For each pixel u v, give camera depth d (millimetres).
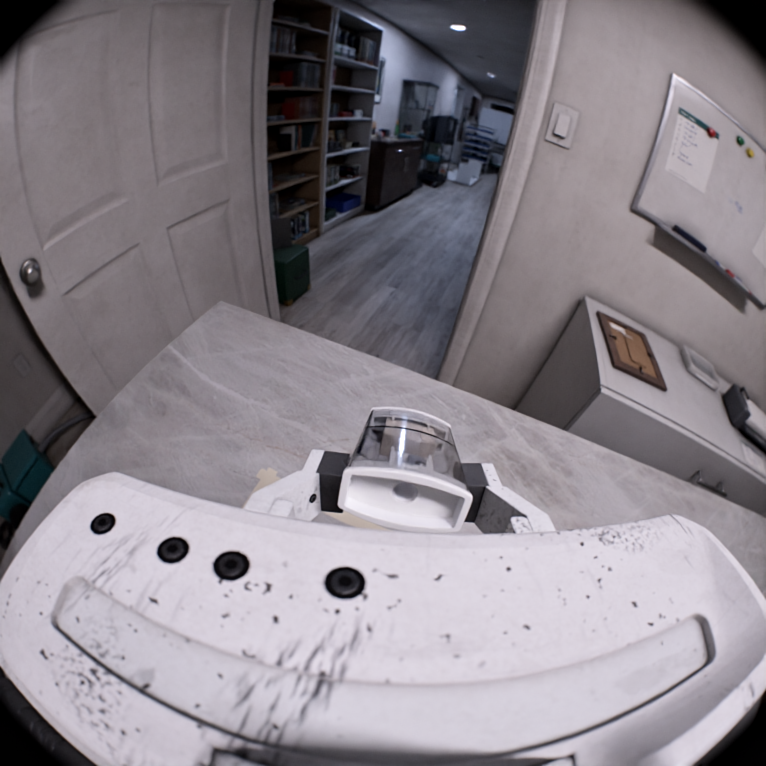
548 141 571
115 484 65
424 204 3499
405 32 2159
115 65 263
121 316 729
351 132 2437
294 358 504
